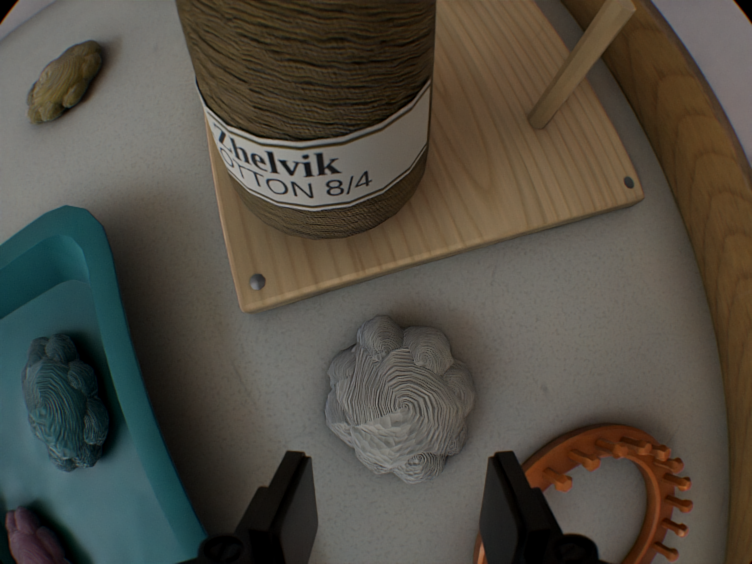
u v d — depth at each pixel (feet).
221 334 0.641
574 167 0.660
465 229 0.631
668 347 0.672
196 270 0.655
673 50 0.542
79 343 0.611
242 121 0.317
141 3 0.753
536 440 0.637
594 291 0.681
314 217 0.480
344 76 0.265
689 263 0.703
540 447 0.635
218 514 0.593
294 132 0.319
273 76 0.253
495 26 0.705
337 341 0.649
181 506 0.487
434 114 0.660
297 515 0.301
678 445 0.642
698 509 0.619
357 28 0.224
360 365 0.587
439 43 0.688
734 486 0.607
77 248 0.548
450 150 0.651
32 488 0.553
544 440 0.637
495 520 0.307
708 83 0.524
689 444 0.643
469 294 0.669
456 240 0.627
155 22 0.740
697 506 0.621
